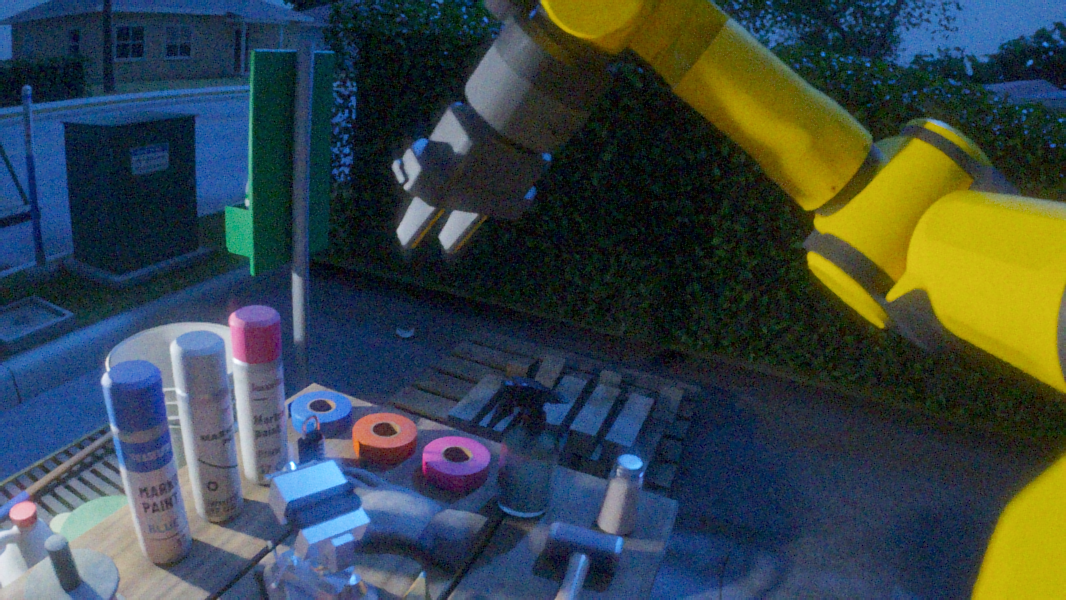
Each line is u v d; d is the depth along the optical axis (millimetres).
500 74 423
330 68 1433
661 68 447
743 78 382
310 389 1120
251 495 832
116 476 1331
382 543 786
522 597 728
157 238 3289
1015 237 259
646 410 2212
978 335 298
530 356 2945
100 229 3056
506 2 418
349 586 659
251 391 794
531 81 414
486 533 831
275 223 1403
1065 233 226
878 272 363
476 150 451
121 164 2928
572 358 2959
